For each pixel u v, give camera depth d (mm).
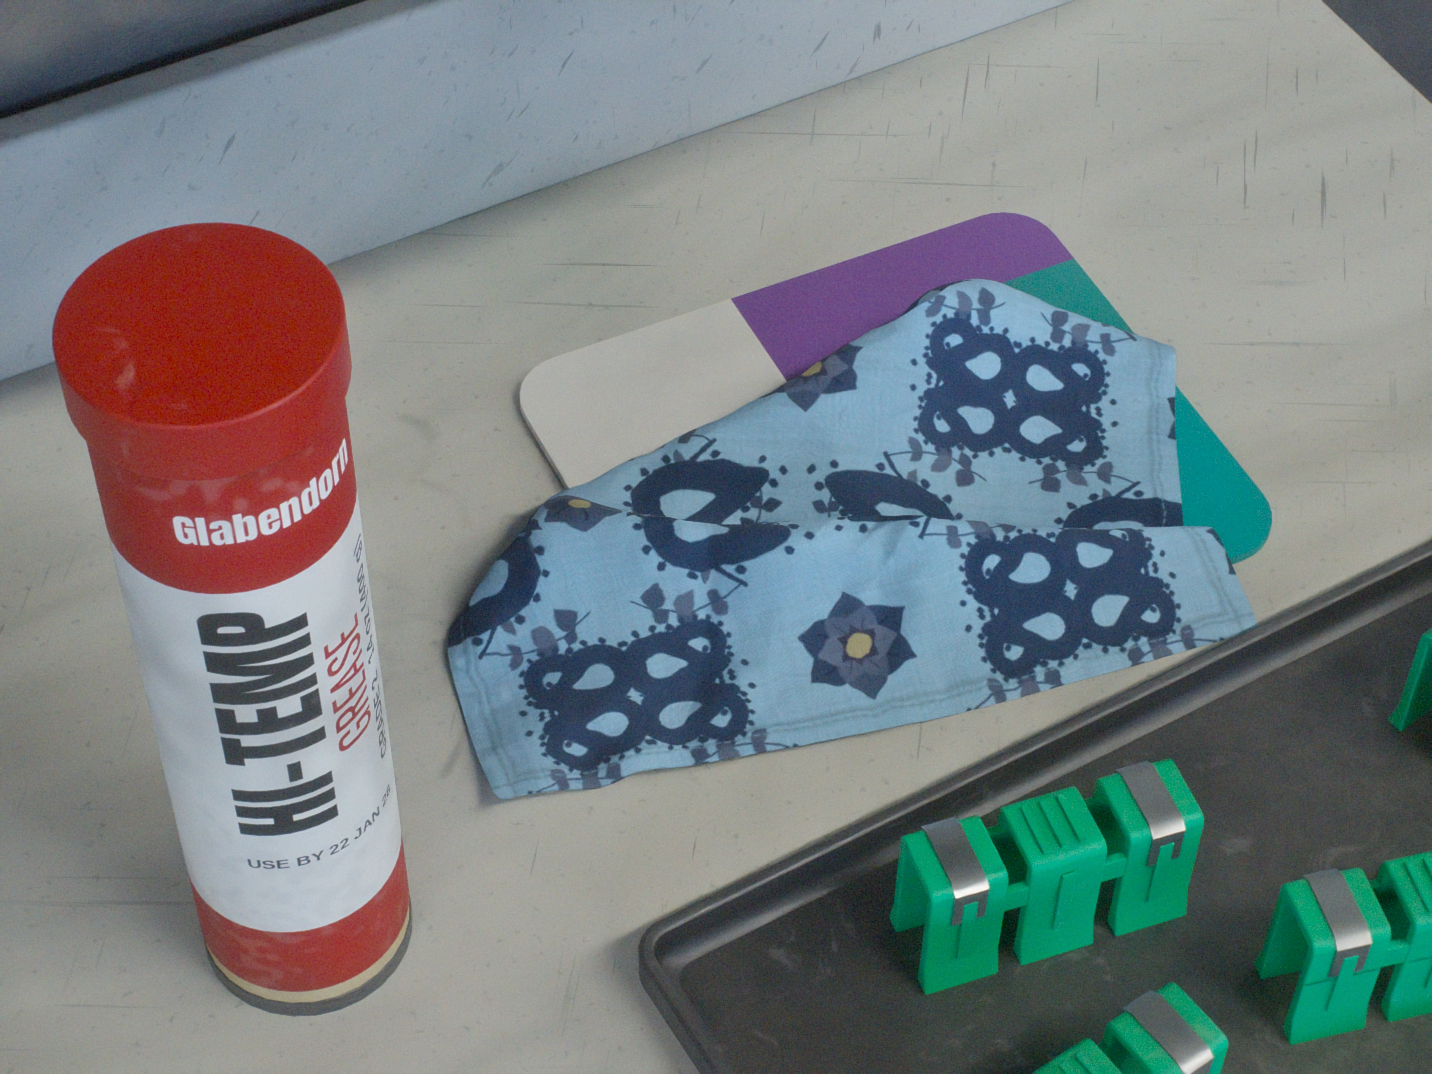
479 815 766
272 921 690
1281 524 837
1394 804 766
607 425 854
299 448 568
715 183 931
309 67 841
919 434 837
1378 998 727
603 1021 724
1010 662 795
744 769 777
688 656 794
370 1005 727
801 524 795
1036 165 938
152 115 824
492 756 774
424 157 890
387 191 892
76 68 822
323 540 598
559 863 756
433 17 851
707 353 874
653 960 718
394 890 712
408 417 861
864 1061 713
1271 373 877
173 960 735
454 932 741
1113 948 736
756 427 833
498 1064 716
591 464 844
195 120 833
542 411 858
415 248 910
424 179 896
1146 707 781
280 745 637
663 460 833
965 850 704
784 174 934
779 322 884
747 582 794
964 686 791
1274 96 962
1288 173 937
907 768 777
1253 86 966
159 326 569
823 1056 714
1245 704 788
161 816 764
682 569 797
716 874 754
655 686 788
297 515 585
